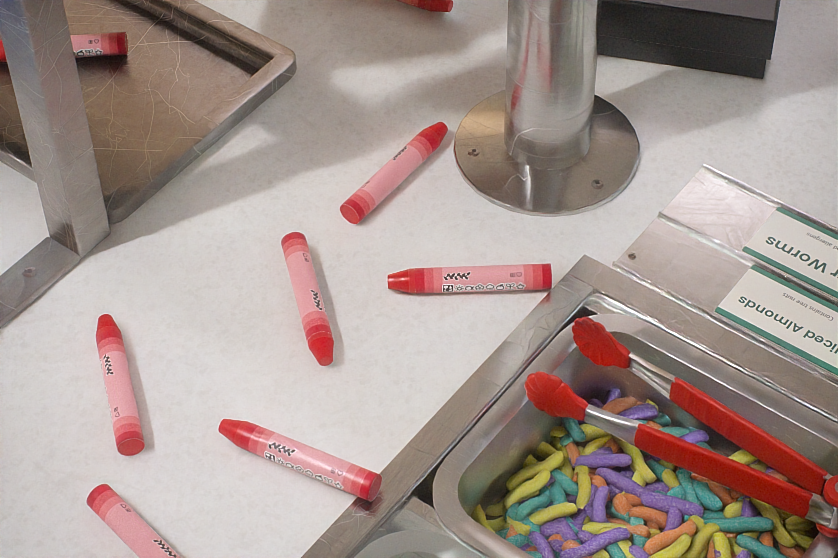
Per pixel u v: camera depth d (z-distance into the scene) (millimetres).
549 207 954
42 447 857
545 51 905
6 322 908
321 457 833
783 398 871
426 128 984
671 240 940
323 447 855
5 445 858
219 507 832
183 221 956
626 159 977
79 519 829
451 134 998
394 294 919
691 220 950
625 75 1029
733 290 914
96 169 912
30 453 855
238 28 1040
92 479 844
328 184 973
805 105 1010
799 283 915
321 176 977
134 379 884
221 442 857
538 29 895
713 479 830
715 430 850
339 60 1041
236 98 1000
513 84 936
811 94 1016
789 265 925
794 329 896
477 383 877
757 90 1019
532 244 941
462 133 993
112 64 1037
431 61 1039
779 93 1017
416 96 1020
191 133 981
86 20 1064
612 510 877
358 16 1068
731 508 865
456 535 821
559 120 940
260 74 1013
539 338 896
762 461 838
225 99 999
